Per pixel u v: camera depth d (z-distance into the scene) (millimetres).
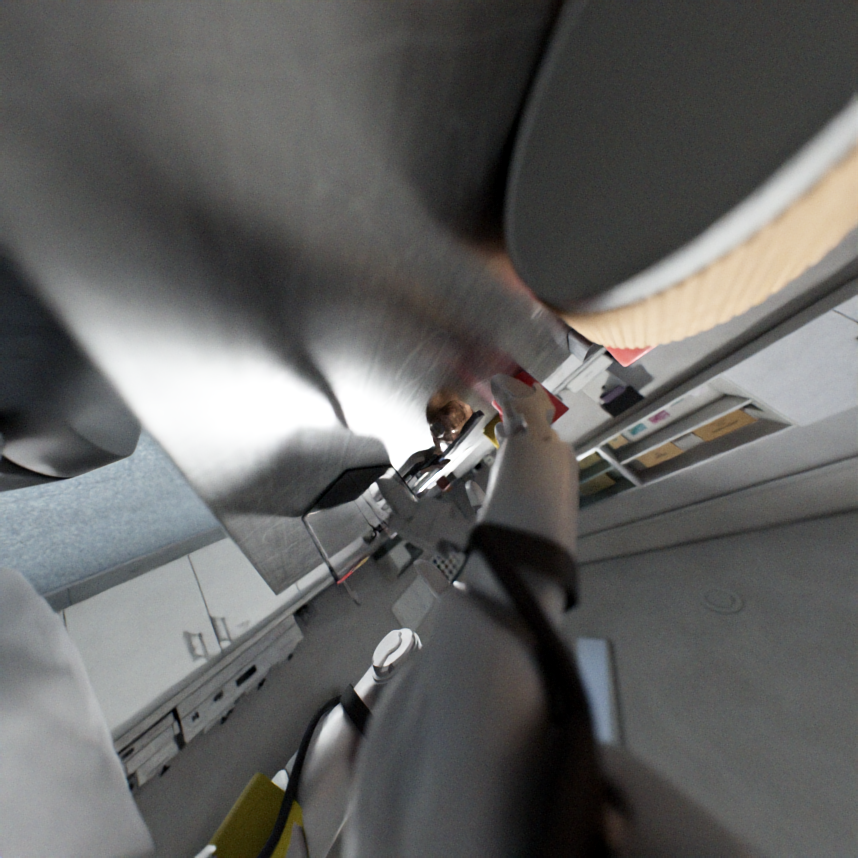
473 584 72
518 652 53
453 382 173
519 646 54
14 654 91
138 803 1009
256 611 1248
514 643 54
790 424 1130
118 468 775
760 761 826
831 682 857
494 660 52
